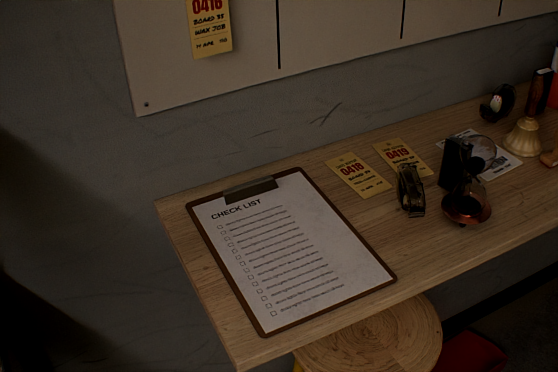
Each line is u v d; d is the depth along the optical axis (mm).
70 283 1030
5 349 814
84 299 1068
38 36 754
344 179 1032
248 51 904
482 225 932
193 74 883
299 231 929
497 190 1000
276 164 1077
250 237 922
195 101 914
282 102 1018
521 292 1968
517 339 1847
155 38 819
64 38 774
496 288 1877
